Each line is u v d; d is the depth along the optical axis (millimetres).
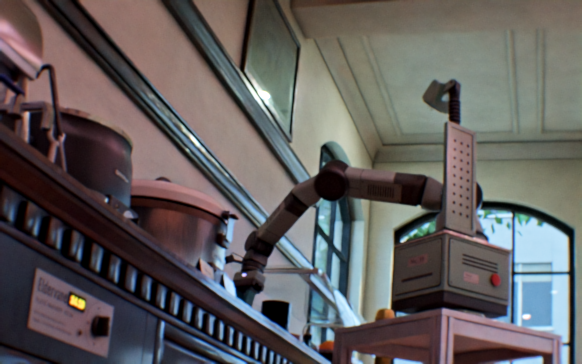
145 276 1433
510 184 6656
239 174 3836
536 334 2039
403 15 4664
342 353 2150
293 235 4685
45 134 1513
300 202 2395
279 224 2440
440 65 5616
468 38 5244
